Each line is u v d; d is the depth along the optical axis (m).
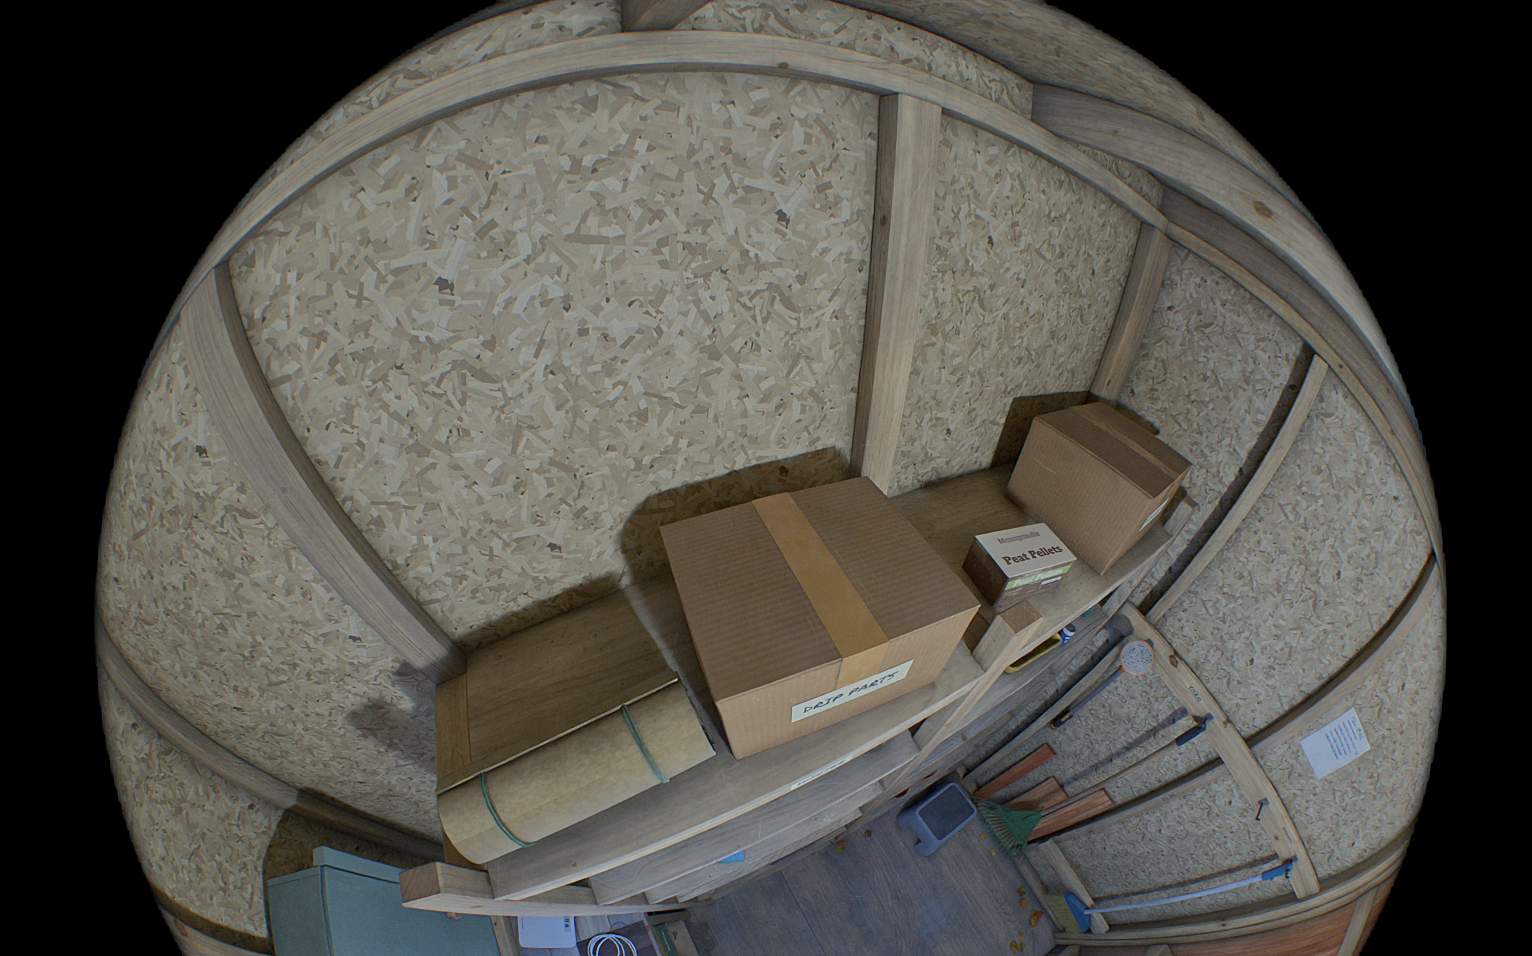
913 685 0.496
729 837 0.689
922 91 0.201
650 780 0.389
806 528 0.460
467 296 0.256
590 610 0.600
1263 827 0.606
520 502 0.443
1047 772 1.549
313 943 0.287
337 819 0.599
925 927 1.697
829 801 0.726
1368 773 0.268
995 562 0.556
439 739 0.466
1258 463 0.506
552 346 0.336
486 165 0.172
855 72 0.179
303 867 0.460
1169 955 0.782
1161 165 0.158
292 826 0.483
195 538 0.185
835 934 1.710
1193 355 0.549
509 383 0.340
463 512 0.410
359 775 0.597
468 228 0.209
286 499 0.240
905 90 0.200
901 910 1.763
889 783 0.994
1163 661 0.863
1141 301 0.549
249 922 0.236
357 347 0.224
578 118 0.174
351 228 0.140
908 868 1.894
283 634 0.344
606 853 0.394
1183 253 0.423
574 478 0.458
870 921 1.740
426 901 0.273
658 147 0.225
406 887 0.273
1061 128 0.226
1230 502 0.611
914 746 0.785
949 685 0.514
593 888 0.622
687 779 0.448
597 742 0.370
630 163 0.229
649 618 0.589
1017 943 1.578
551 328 0.322
